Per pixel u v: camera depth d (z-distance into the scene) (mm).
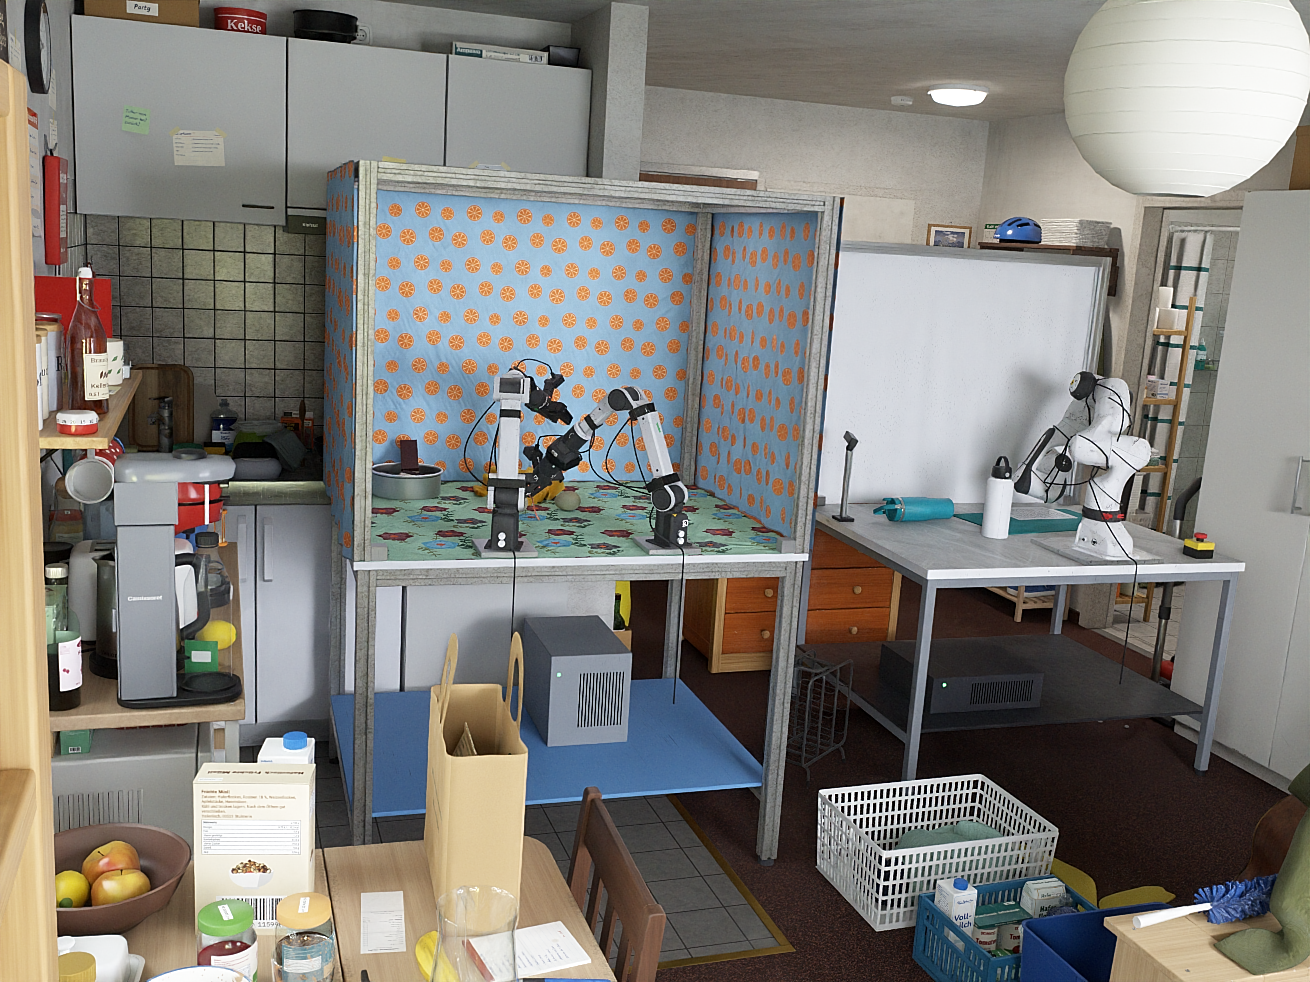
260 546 3938
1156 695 4470
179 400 4317
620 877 1846
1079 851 3740
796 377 3454
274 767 1723
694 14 4180
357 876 1891
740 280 3840
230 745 2220
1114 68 2093
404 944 1720
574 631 3863
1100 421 4162
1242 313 4367
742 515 3773
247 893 1705
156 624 2141
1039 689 4264
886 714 4121
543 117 4230
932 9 3846
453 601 4186
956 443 4872
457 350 3931
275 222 4032
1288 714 4189
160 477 2089
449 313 3900
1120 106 2098
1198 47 2016
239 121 3936
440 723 1965
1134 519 6268
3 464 442
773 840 3521
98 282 2912
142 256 4222
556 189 2949
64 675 2114
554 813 3774
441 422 3966
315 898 1623
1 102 402
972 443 4892
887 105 6387
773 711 3442
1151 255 5722
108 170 3849
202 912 1556
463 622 4212
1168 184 2158
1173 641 5931
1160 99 2054
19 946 478
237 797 1675
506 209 3889
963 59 4769
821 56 4913
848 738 4499
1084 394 4342
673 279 4088
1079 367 4966
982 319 4790
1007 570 3930
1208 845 3833
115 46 3785
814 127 6503
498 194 3817
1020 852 3321
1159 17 2047
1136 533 4565
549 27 4494
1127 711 4289
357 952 1694
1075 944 2797
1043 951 2651
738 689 4927
